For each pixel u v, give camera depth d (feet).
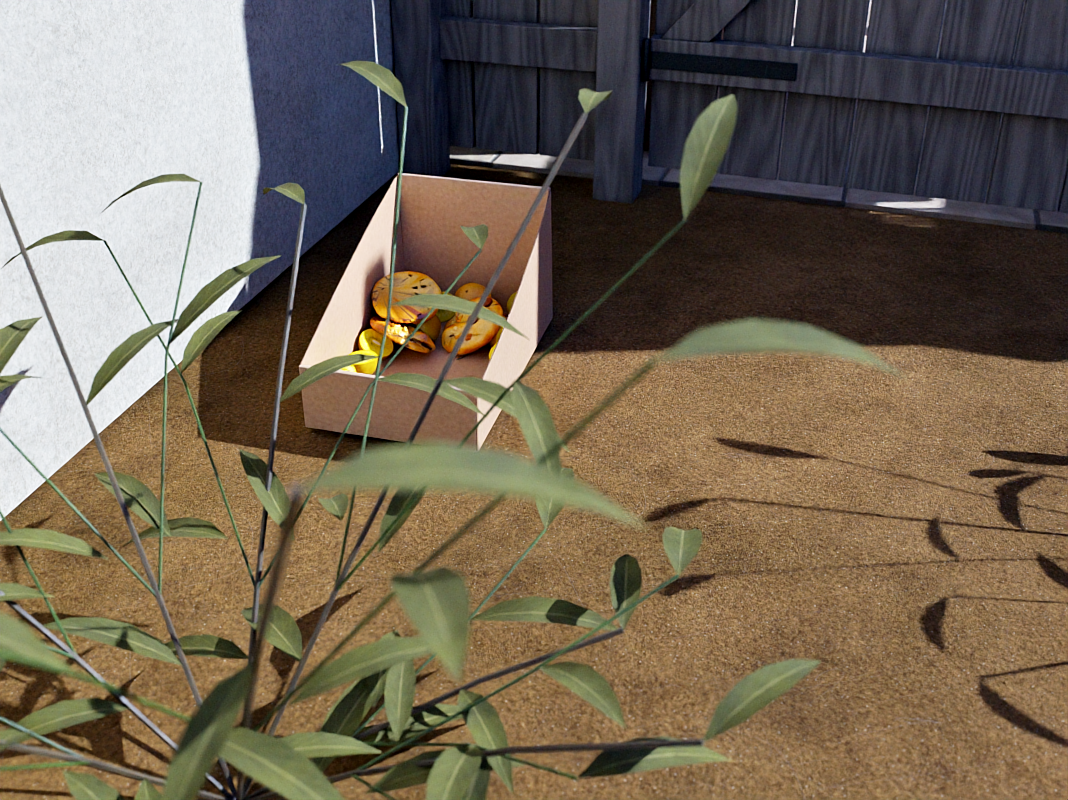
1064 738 4.097
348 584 4.820
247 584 4.817
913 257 7.573
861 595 4.758
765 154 8.108
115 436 5.765
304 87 7.174
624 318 6.835
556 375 6.274
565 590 4.789
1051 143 7.502
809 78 7.645
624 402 6.039
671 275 7.332
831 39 7.594
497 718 3.491
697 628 4.595
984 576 4.856
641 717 4.197
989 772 3.971
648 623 4.620
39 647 2.153
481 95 8.593
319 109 7.410
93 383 3.929
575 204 8.329
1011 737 4.104
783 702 4.257
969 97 7.403
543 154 8.681
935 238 7.836
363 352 6.168
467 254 6.679
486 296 3.654
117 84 5.425
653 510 5.252
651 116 8.215
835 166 8.003
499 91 8.536
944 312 6.908
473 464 1.585
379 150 8.395
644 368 1.985
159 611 4.674
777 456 5.618
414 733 3.728
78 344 5.456
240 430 5.812
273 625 3.958
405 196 6.592
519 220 6.483
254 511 5.244
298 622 4.623
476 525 5.159
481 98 8.605
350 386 5.555
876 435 5.774
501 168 8.944
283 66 6.885
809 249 7.674
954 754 4.041
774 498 5.328
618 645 4.514
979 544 5.038
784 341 2.016
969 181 7.782
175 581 4.832
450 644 1.938
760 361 6.404
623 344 6.567
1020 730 4.131
